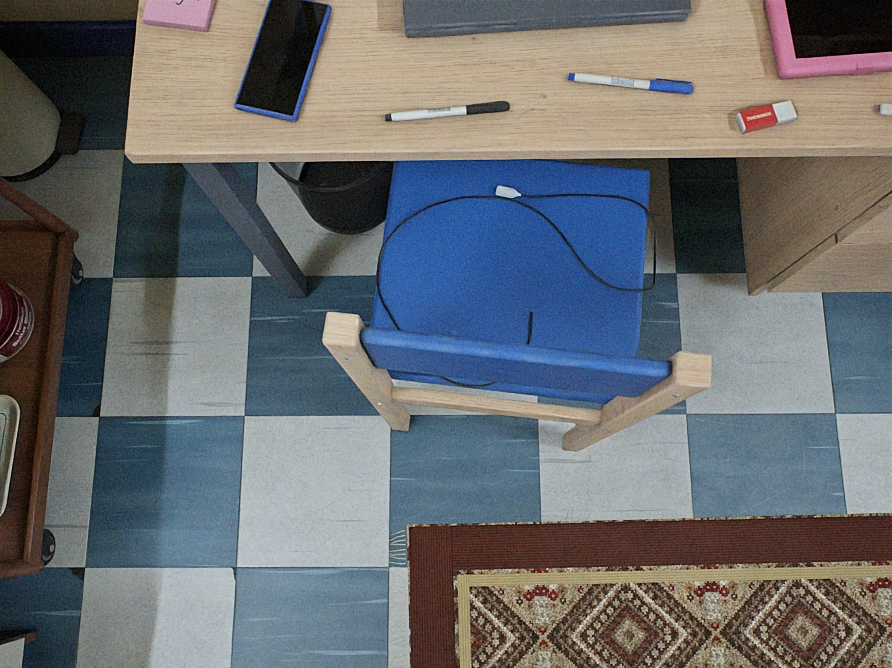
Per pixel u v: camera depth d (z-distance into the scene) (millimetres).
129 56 1740
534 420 1545
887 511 1495
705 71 878
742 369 1560
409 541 1495
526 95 875
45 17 1621
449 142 864
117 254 1638
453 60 886
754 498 1505
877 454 1518
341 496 1520
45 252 1508
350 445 1542
